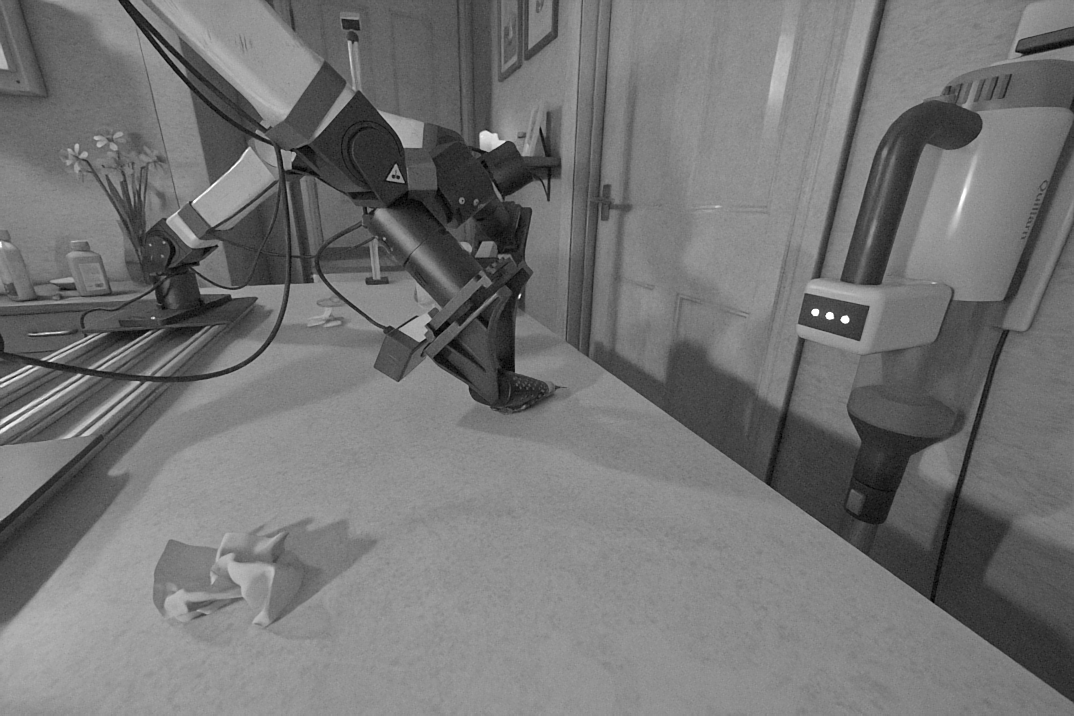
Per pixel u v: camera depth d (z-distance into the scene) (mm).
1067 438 427
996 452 478
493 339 398
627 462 378
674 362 1110
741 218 858
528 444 405
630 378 1297
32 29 1154
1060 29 375
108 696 196
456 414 460
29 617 233
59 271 1328
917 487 552
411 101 2201
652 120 1083
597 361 1471
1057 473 436
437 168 403
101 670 207
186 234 691
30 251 1291
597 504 325
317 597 247
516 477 356
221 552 259
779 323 696
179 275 726
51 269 1320
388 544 285
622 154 1220
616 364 1364
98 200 1307
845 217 600
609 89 1239
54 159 1246
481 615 237
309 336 717
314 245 2238
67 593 247
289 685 202
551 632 228
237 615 235
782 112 765
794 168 744
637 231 1184
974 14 458
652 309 1158
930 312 389
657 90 1054
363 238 2323
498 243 758
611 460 381
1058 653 449
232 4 283
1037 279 427
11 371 1364
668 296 1091
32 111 1201
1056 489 438
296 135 322
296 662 212
